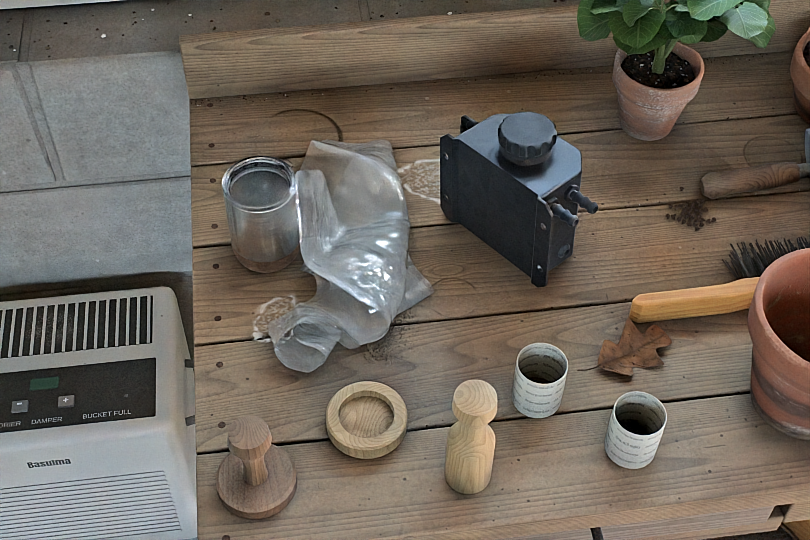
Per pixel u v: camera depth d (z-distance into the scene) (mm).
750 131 1329
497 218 1159
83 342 1506
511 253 1172
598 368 1105
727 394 1091
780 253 1198
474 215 1192
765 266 1161
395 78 1370
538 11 1334
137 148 1437
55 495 1508
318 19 1373
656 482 1024
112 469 1479
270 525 992
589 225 1229
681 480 1026
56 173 1456
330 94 1362
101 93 1362
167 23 1364
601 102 1359
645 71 1274
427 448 1044
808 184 1273
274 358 1108
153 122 1408
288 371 1099
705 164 1292
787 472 1033
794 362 950
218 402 1074
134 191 1493
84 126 1398
